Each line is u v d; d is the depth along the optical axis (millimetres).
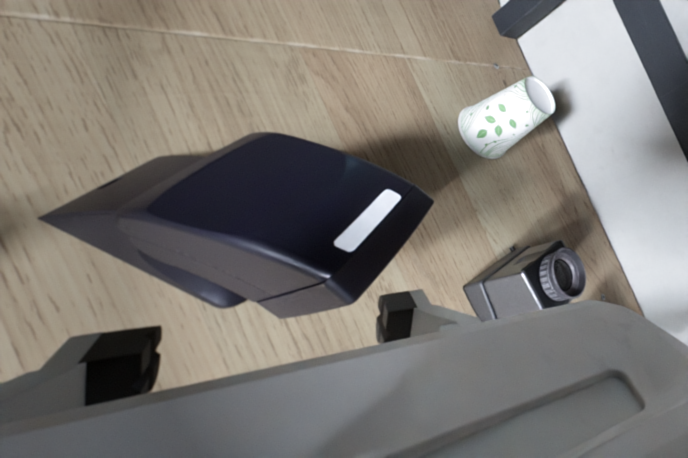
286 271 168
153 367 99
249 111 288
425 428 72
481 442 74
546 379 92
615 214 650
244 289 189
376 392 78
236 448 62
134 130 234
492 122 442
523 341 106
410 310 129
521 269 359
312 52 347
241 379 76
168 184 174
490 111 441
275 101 306
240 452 61
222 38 293
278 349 250
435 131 430
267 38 319
